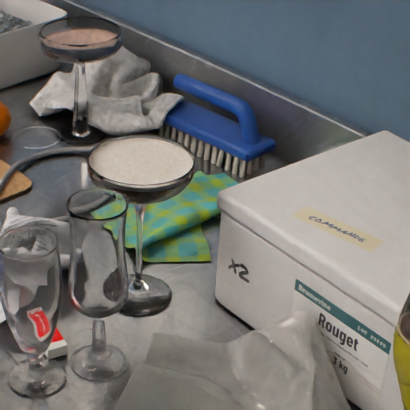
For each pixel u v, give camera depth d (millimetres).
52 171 1209
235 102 1198
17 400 872
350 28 1115
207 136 1229
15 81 1408
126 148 936
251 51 1255
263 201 921
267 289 928
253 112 1202
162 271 1047
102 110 1272
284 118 1232
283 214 904
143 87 1361
